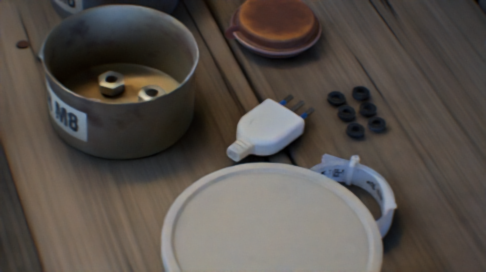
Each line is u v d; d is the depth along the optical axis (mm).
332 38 887
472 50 887
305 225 647
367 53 876
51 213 740
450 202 769
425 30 901
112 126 753
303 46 856
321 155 794
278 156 790
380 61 870
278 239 638
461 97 846
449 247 741
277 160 787
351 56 873
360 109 822
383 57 874
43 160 774
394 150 802
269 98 833
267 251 631
